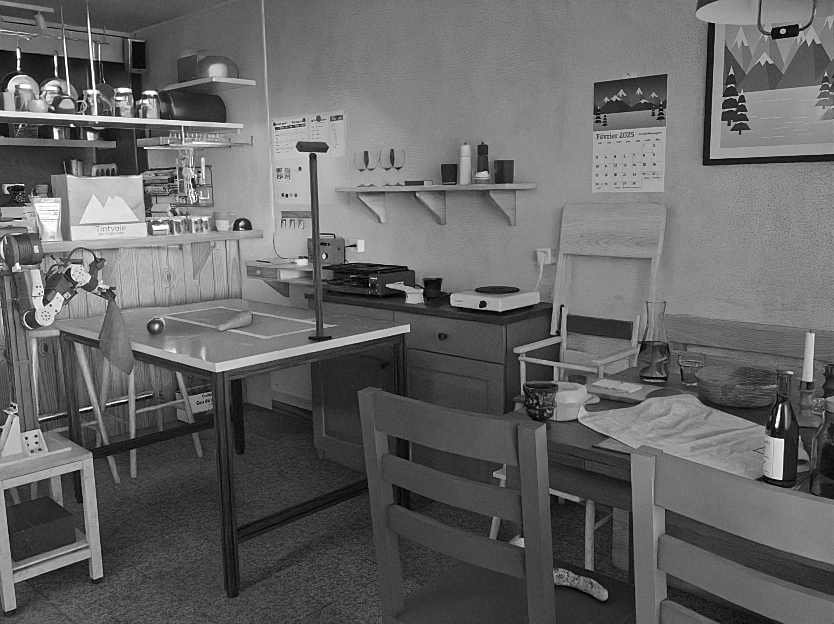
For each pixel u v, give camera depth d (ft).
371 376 11.379
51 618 8.067
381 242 12.780
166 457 12.911
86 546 8.717
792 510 3.169
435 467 10.731
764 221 8.534
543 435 4.162
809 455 5.428
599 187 9.871
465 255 11.567
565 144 10.141
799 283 8.367
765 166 8.452
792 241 8.360
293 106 13.895
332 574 8.874
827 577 7.301
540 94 10.305
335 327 9.825
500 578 5.747
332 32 12.938
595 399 6.841
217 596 8.440
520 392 9.957
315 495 11.181
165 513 10.653
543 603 4.343
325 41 13.086
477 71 10.972
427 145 11.805
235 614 8.073
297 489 11.419
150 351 8.853
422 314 10.500
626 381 7.604
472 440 4.383
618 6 9.385
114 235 13.095
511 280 11.037
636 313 9.751
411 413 4.658
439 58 11.420
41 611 8.206
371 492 5.092
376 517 5.121
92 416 13.760
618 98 9.532
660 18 9.045
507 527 6.505
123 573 8.993
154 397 13.385
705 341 9.005
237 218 15.573
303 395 14.311
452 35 11.197
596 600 5.417
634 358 9.312
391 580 5.196
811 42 7.950
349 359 11.689
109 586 8.701
